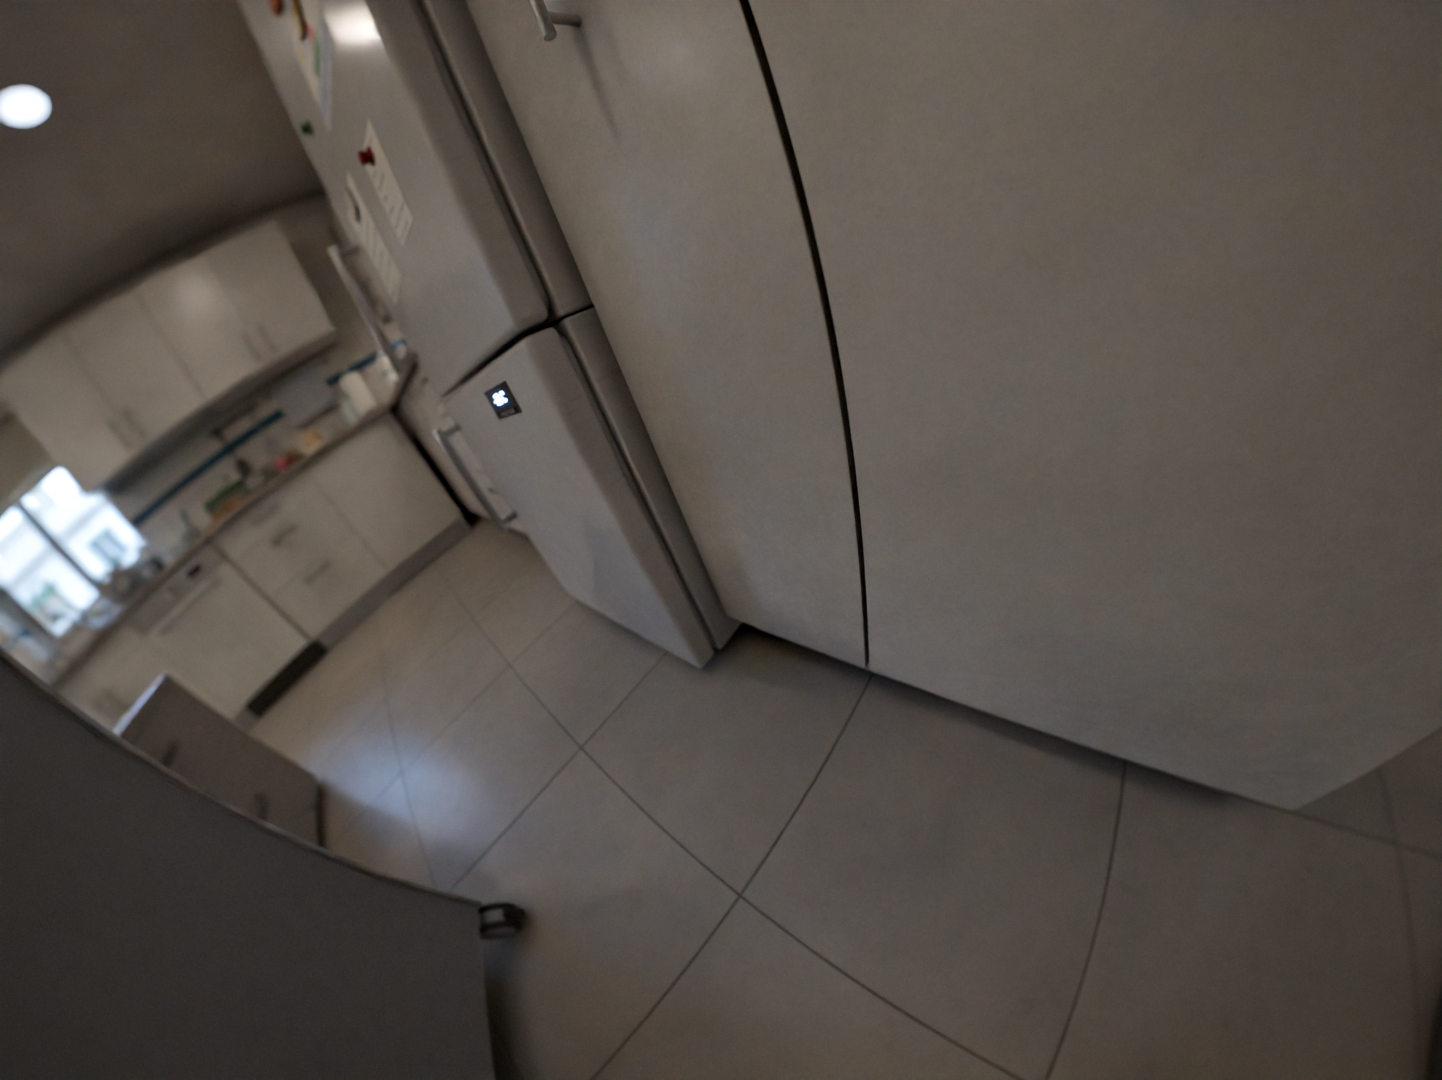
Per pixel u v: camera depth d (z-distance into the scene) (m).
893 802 0.496
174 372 0.950
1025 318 0.182
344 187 0.381
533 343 0.392
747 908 0.448
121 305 0.678
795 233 0.235
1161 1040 0.148
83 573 0.878
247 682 1.302
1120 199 0.108
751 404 0.377
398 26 0.164
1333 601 0.108
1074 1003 0.222
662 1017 0.355
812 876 0.456
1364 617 0.092
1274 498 0.122
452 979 0.325
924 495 0.318
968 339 0.214
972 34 0.095
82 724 0.119
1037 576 0.285
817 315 0.272
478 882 0.565
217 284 0.982
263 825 0.241
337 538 1.601
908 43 0.113
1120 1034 0.174
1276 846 0.198
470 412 0.663
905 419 0.285
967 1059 0.227
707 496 0.531
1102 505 0.213
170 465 1.147
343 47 0.183
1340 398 0.074
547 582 1.348
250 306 1.134
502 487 0.854
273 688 1.447
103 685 0.760
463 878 0.576
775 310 0.291
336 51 0.190
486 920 0.449
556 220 0.362
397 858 0.634
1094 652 0.281
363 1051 0.178
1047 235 0.144
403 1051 0.208
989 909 0.341
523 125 0.272
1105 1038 0.180
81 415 0.659
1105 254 0.130
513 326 0.377
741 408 0.389
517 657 1.068
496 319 0.387
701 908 0.463
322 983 0.196
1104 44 0.066
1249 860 0.210
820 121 0.169
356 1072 0.158
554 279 0.385
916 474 0.310
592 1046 0.334
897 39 0.114
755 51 0.152
